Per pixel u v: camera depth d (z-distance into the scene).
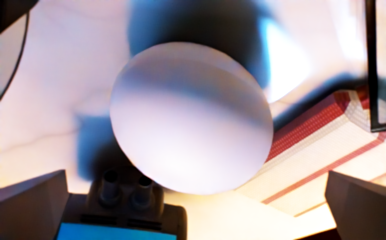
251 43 0.176
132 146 0.146
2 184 0.277
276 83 0.195
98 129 0.227
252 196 0.238
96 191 0.221
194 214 0.305
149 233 0.210
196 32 0.172
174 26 0.170
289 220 0.308
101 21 0.169
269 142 0.162
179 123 0.136
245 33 0.172
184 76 0.138
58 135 0.232
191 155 0.140
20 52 0.142
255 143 0.151
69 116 0.218
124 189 0.225
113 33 0.174
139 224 0.212
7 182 0.275
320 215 0.300
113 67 0.190
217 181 0.151
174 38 0.175
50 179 0.107
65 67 0.190
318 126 0.192
